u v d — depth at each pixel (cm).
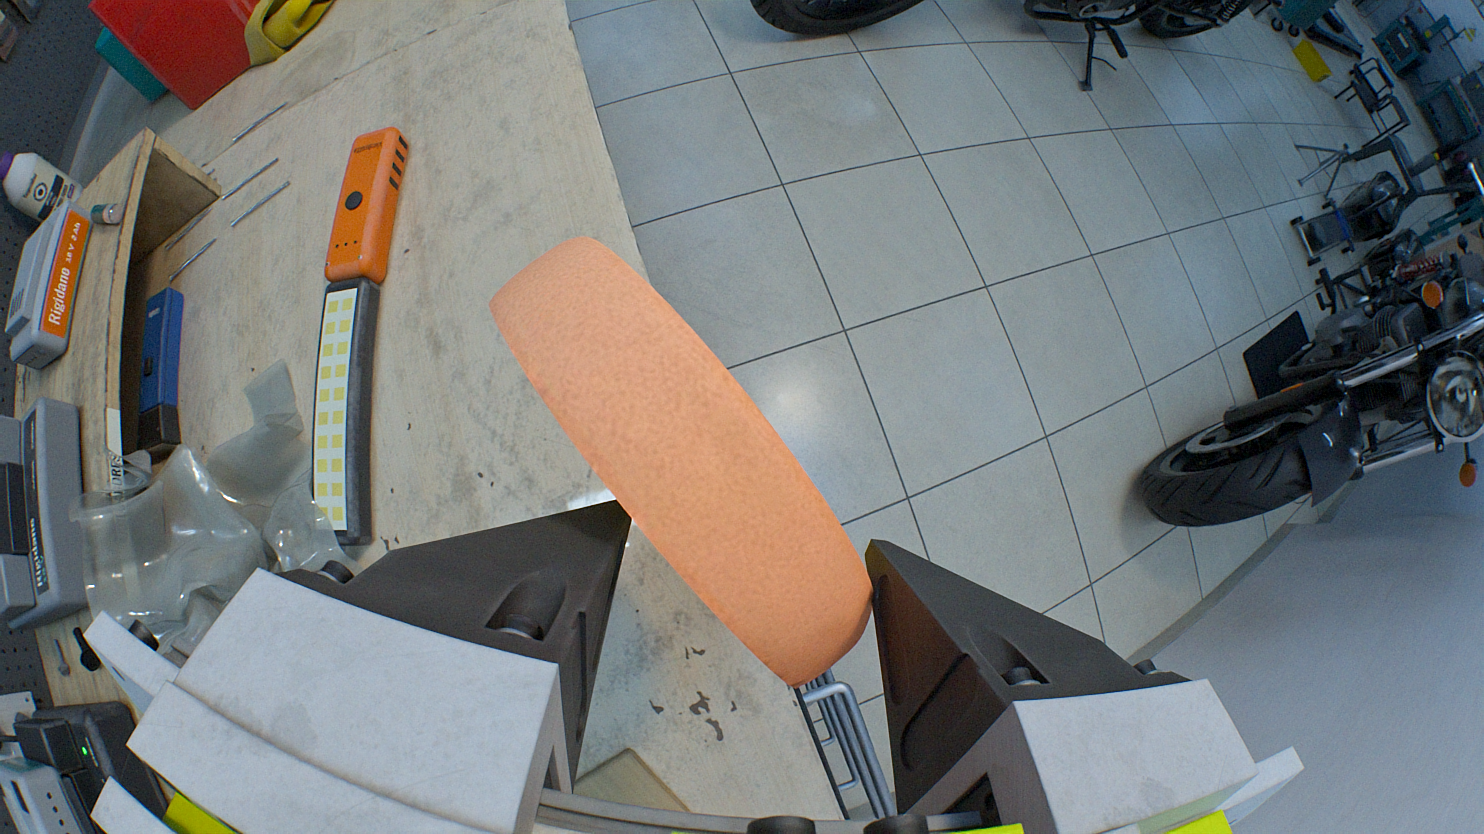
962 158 137.4
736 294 125.6
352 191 29.4
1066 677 6.6
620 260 10.2
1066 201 138.2
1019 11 153.4
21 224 21.8
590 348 8.9
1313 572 92.9
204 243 30.9
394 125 33.7
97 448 16.9
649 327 9.0
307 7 32.1
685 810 26.8
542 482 30.3
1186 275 138.5
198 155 32.3
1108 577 120.3
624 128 131.6
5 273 19.8
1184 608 120.2
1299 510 128.8
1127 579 120.5
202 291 30.3
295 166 32.6
